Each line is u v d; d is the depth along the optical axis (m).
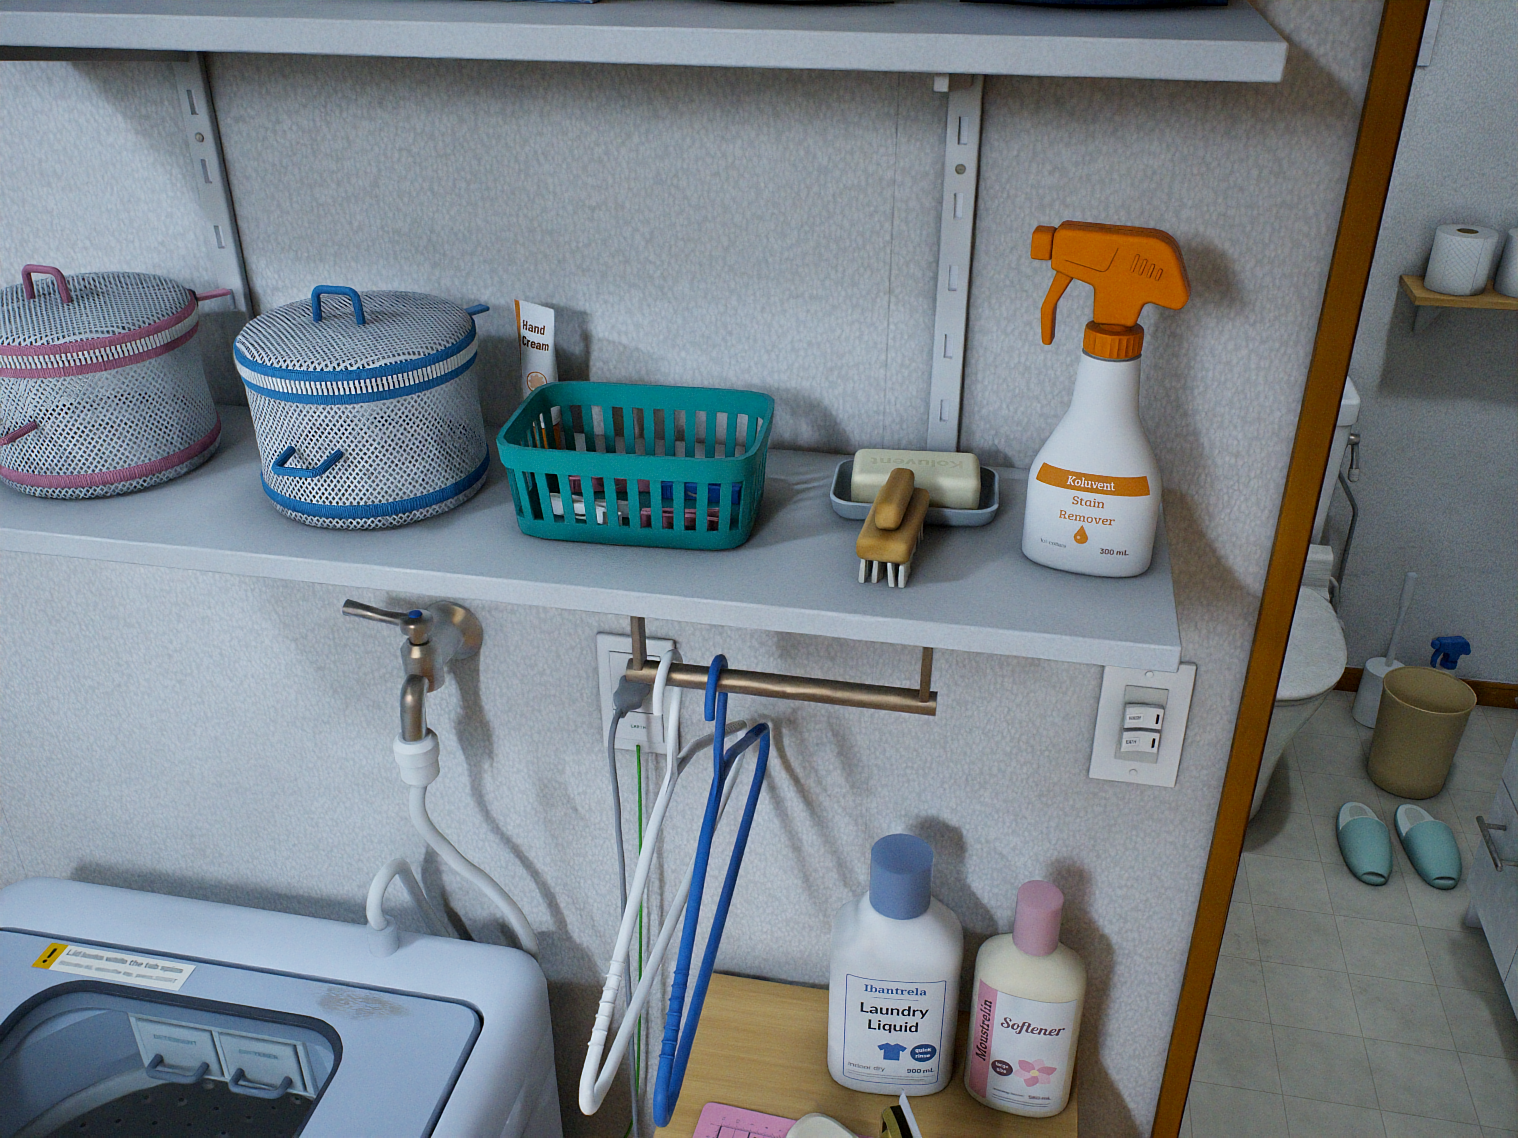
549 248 0.998
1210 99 0.859
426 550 0.884
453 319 0.914
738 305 0.989
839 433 1.022
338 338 0.926
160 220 1.051
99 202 1.055
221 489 0.966
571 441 0.974
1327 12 0.822
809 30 0.657
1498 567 3.024
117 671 1.294
